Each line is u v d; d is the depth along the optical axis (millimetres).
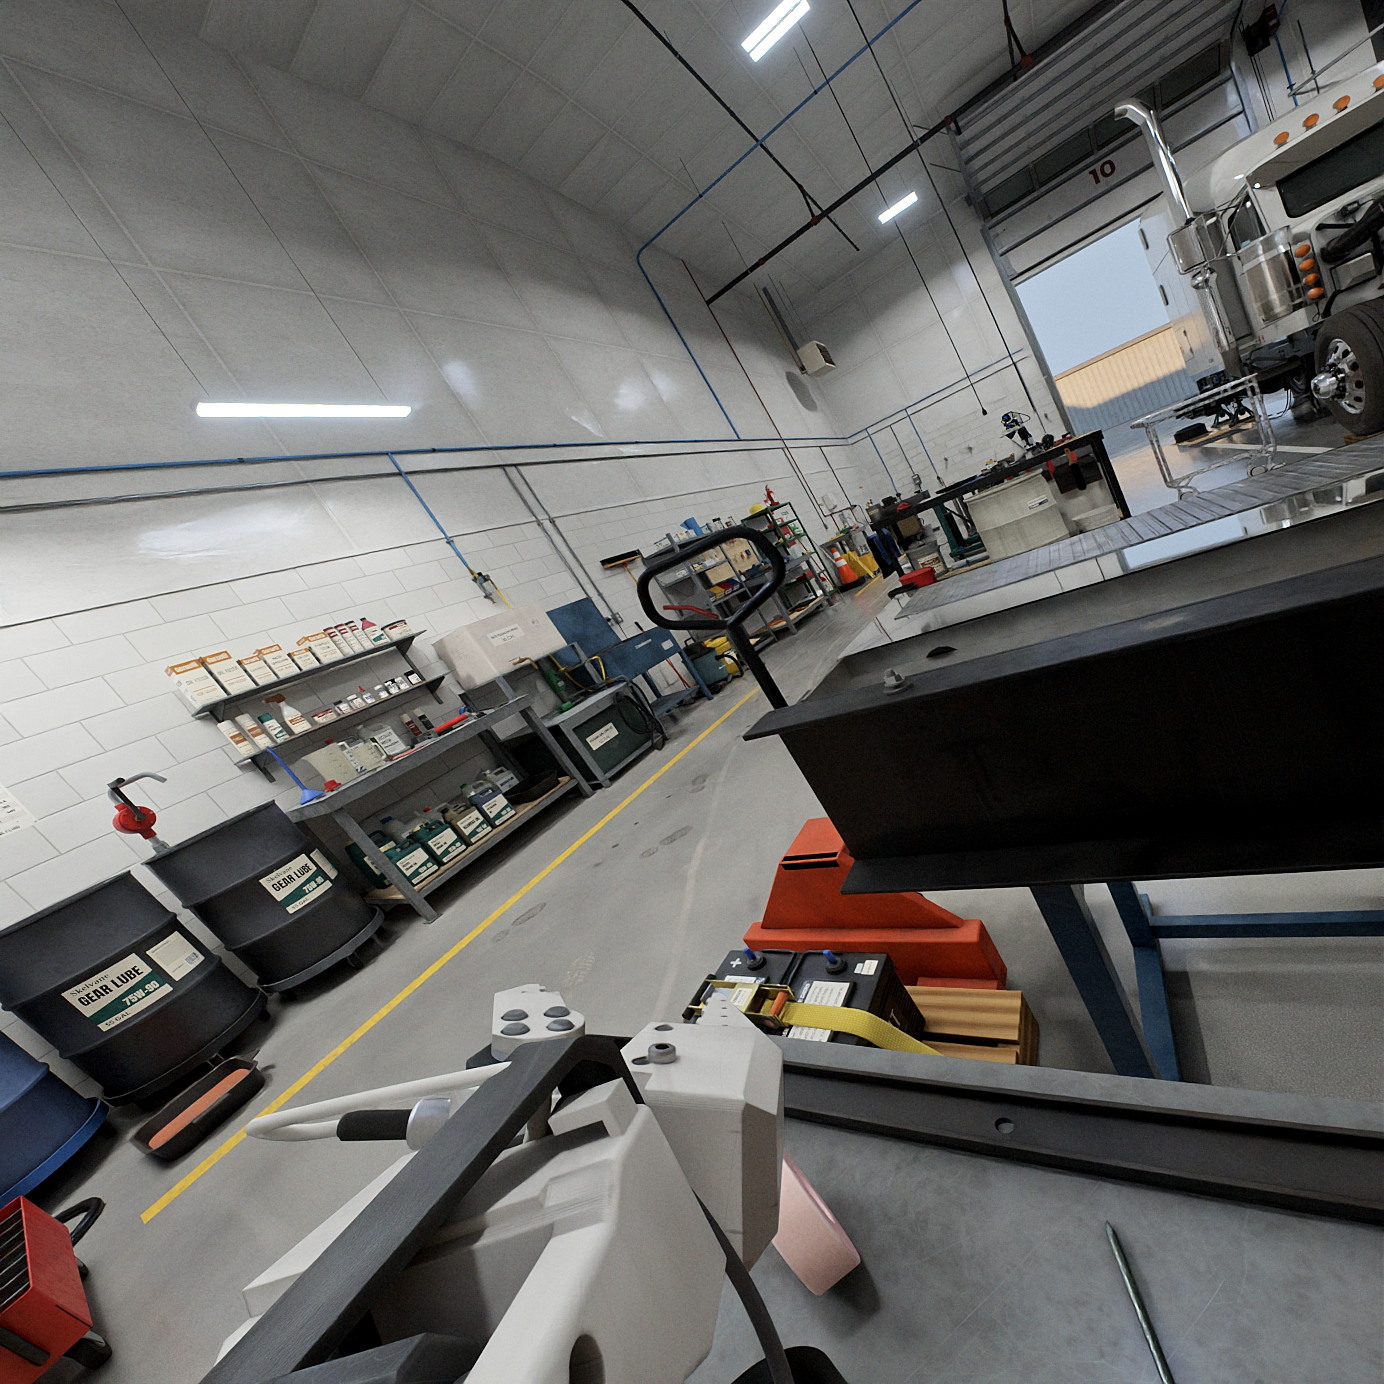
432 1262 71
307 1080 1951
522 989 200
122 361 3157
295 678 3312
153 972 2166
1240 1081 830
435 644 4091
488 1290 70
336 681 3597
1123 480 8071
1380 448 631
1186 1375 187
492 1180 83
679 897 2131
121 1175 1836
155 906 2328
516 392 5621
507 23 5047
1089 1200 248
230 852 2468
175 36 3908
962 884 621
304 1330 61
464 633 3890
